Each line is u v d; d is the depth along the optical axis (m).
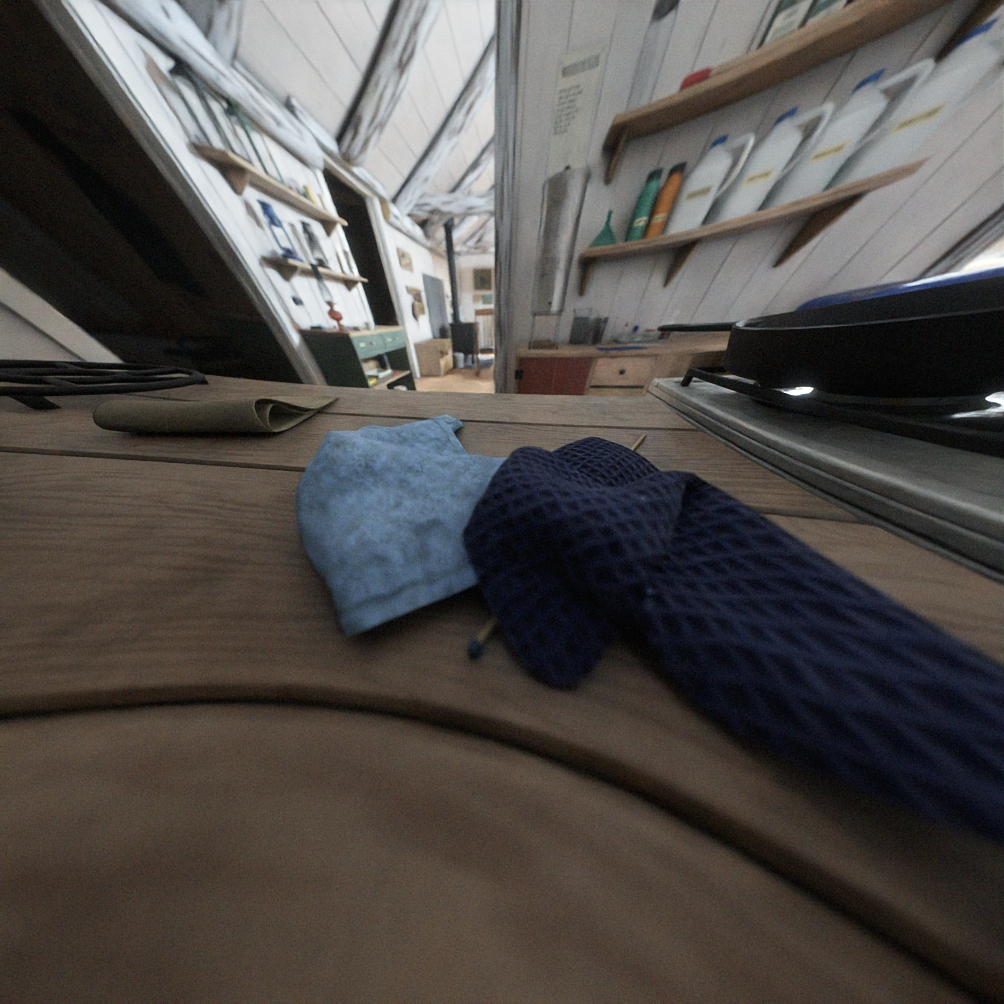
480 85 2.655
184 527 0.166
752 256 1.453
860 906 0.076
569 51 1.214
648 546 0.094
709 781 0.082
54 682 0.110
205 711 0.098
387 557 0.114
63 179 2.569
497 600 0.105
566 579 0.108
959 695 0.081
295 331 1.969
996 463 0.203
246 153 1.652
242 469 0.220
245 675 0.102
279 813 0.079
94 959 0.073
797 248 1.391
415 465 0.155
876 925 0.075
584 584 0.100
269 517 0.170
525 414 0.326
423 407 0.356
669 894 0.071
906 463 0.204
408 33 2.040
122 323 3.245
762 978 0.068
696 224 1.289
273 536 0.156
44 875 0.081
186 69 1.514
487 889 0.070
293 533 0.157
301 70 1.966
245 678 0.101
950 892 0.078
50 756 0.096
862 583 0.099
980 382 0.212
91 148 2.409
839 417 0.226
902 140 1.192
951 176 1.345
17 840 0.086
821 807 0.082
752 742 0.088
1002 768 0.075
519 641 0.098
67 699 0.107
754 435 0.252
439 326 4.874
